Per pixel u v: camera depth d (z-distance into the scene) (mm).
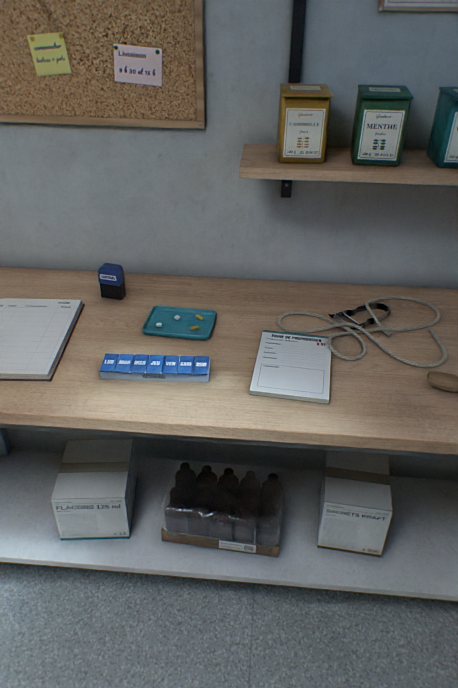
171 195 1345
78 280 1433
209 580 1716
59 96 1227
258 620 1615
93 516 1516
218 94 1209
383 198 1305
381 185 1288
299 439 996
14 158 1329
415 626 1606
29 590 1686
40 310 1281
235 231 1383
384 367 1141
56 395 1061
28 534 1585
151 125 1240
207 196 1339
